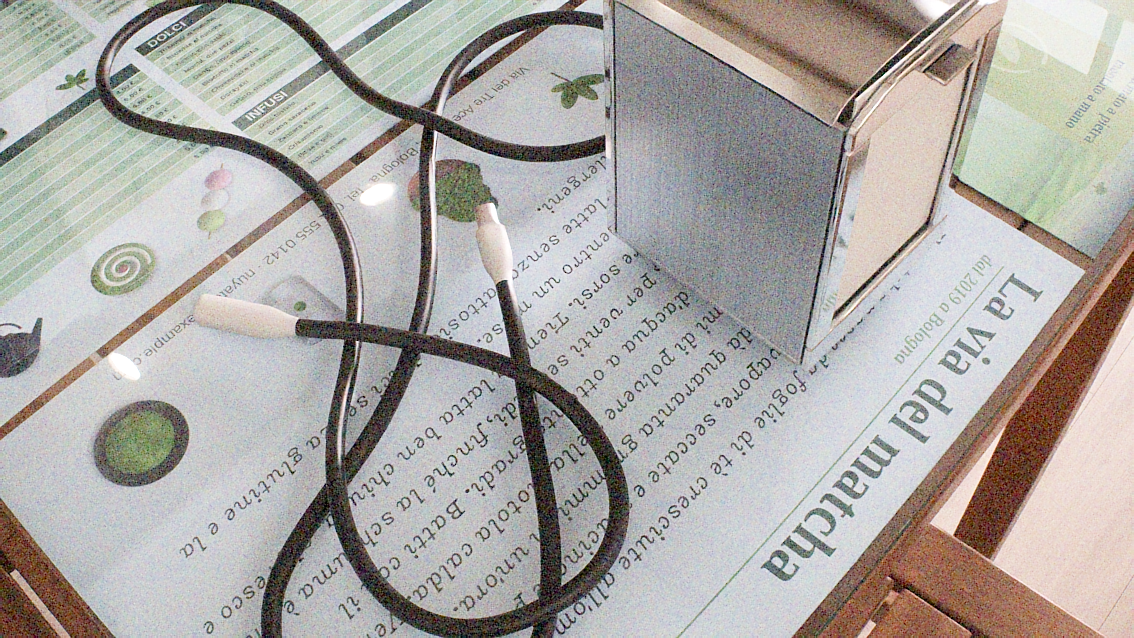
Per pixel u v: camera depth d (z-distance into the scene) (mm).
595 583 427
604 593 444
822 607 437
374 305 531
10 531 816
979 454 492
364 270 543
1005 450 941
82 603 448
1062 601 1512
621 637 433
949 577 771
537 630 420
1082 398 868
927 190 484
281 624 427
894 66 387
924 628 750
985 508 1009
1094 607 1503
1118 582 1522
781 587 442
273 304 533
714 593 442
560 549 441
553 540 441
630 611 439
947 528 1589
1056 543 1565
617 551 437
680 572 448
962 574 772
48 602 781
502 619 416
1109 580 1525
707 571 447
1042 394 869
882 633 750
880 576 454
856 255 461
